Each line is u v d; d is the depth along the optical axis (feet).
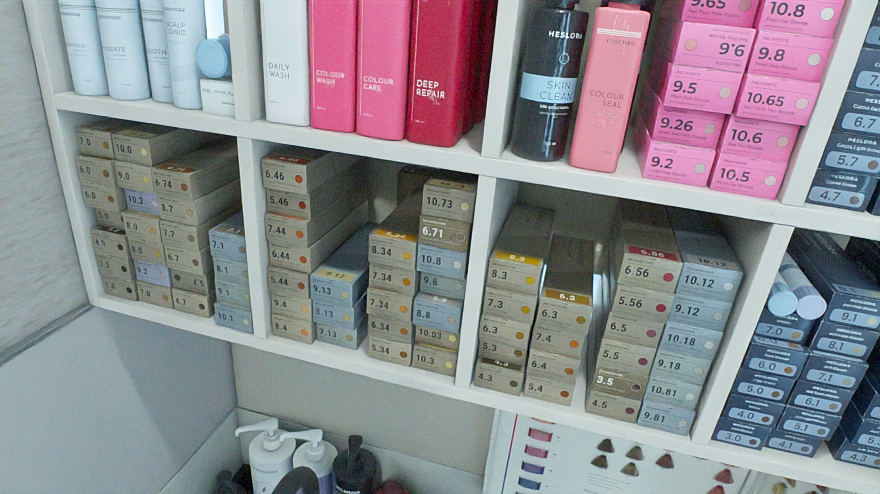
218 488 3.175
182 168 1.903
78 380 2.204
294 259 1.897
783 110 1.278
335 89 1.584
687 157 1.410
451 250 1.710
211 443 3.278
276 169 1.756
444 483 3.266
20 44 1.747
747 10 1.263
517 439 2.832
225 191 2.064
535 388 1.828
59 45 1.819
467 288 1.702
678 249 1.631
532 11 1.394
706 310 1.566
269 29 1.559
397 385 3.045
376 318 1.898
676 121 1.406
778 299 1.495
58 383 2.108
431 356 1.906
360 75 1.542
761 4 1.246
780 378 1.583
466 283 1.790
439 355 1.895
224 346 3.234
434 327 1.828
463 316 1.748
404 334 1.894
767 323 1.564
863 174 1.307
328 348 2.010
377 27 1.471
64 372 2.128
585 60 2.059
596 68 1.373
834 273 1.573
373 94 1.552
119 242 2.059
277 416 3.424
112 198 1.978
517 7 1.337
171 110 1.735
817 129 1.266
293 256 1.893
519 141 1.524
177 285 2.108
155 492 2.825
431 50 1.468
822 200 1.370
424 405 3.052
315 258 1.917
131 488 2.634
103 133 1.900
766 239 1.410
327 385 3.192
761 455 1.680
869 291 1.481
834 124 1.274
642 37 1.318
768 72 1.269
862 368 1.500
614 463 2.712
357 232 2.247
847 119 1.262
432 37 1.453
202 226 1.973
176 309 2.144
